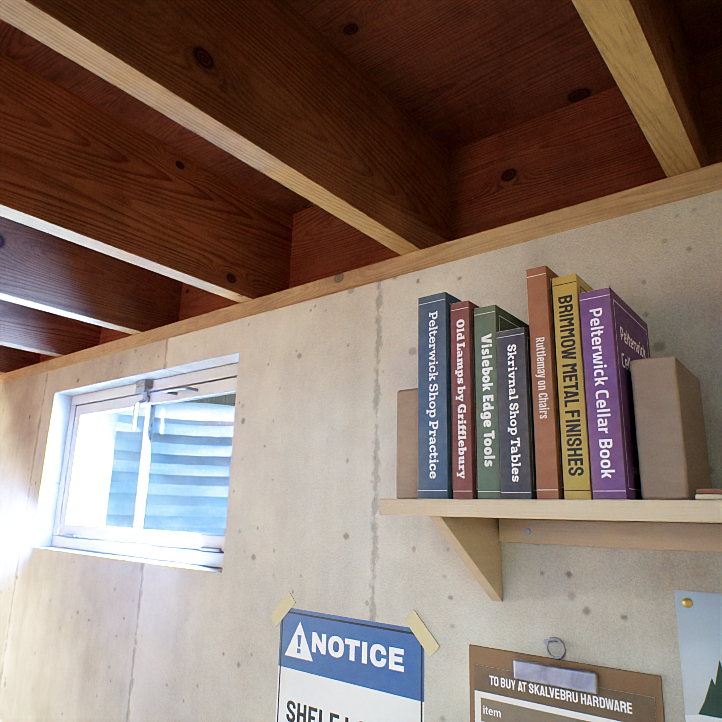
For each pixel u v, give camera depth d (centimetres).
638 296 73.2
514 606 74.6
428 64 88.9
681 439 52.1
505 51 85.9
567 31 82.0
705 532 62.4
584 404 57.2
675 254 71.4
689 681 61.4
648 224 74.2
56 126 93.8
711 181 70.9
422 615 82.3
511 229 86.9
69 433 168.8
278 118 74.1
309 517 99.1
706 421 65.6
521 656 72.3
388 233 91.6
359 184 85.9
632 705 63.8
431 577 82.7
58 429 168.2
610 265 76.2
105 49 56.1
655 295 71.9
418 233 97.1
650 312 71.9
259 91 72.1
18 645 151.9
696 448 56.1
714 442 64.7
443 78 91.7
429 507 63.6
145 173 105.7
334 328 104.7
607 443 54.3
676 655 62.7
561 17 79.7
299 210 133.4
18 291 124.9
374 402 95.6
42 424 169.7
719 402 65.2
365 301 101.4
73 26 53.8
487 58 87.4
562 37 83.1
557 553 72.7
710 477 60.0
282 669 95.7
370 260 117.0
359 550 91.3
